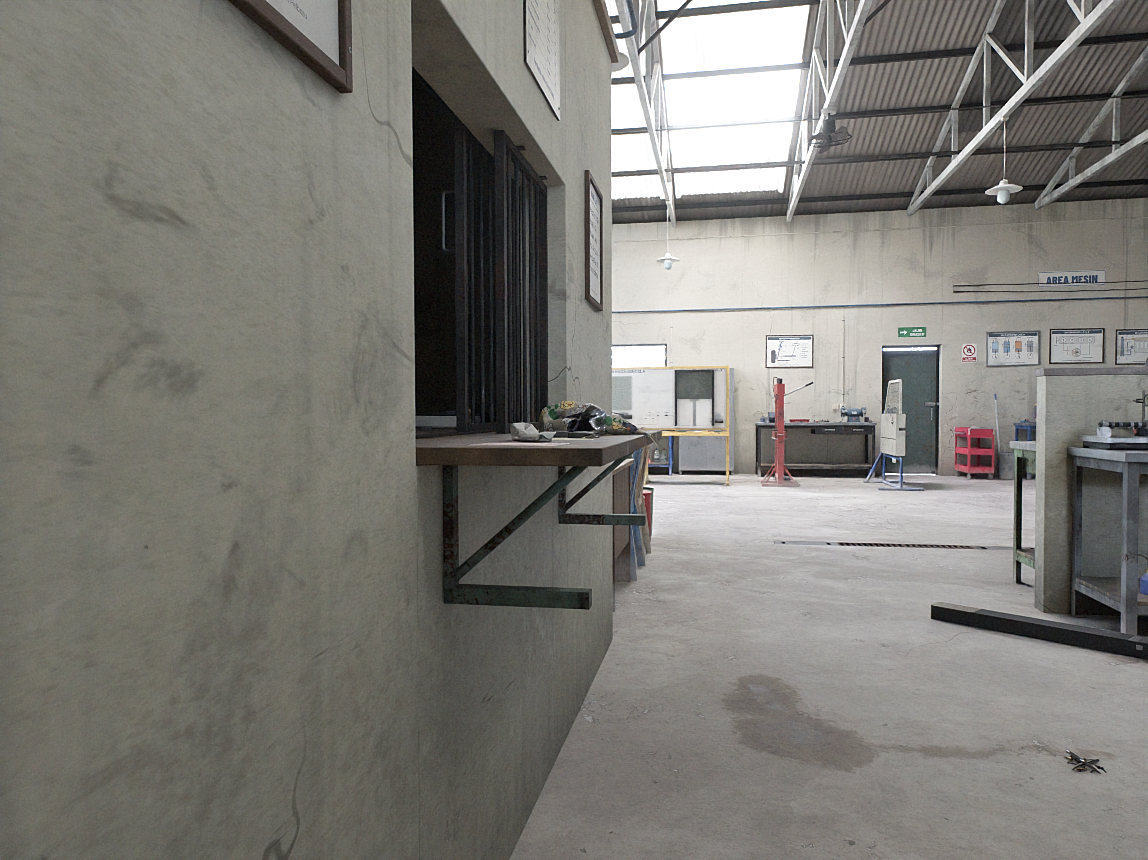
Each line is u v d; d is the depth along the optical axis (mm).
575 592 1372
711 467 13168
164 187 707
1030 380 12664
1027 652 3468
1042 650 3496
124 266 659
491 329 2325
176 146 722
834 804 2132
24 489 565
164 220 707
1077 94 10300
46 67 584
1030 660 3357
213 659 776
